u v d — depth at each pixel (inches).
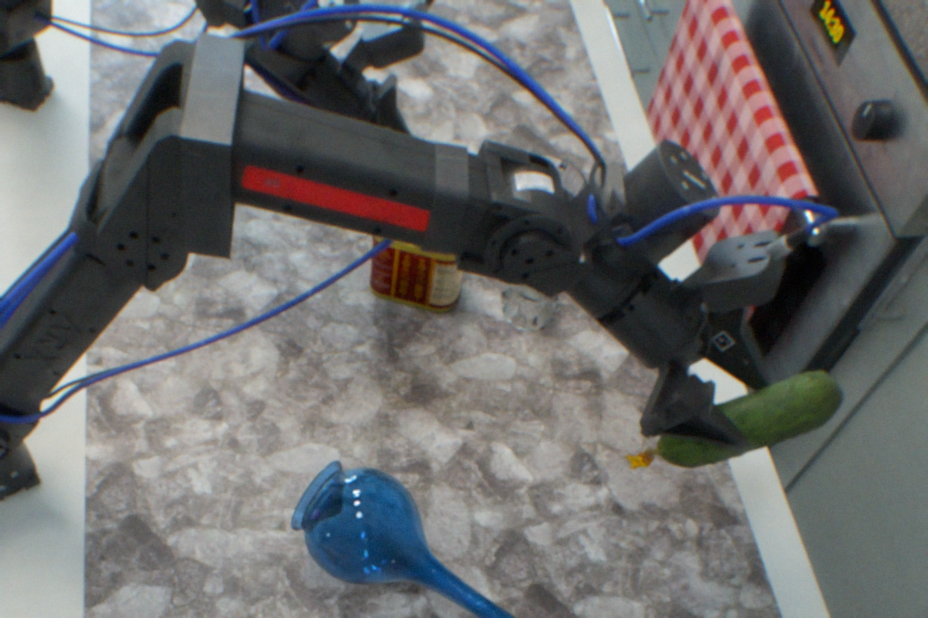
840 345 46.58
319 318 37.88
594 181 23.00
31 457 33.26
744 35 46.59
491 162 23.18
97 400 35.32
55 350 26.43
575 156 43.30
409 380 36.82
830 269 43.60
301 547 33.17
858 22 40.20
